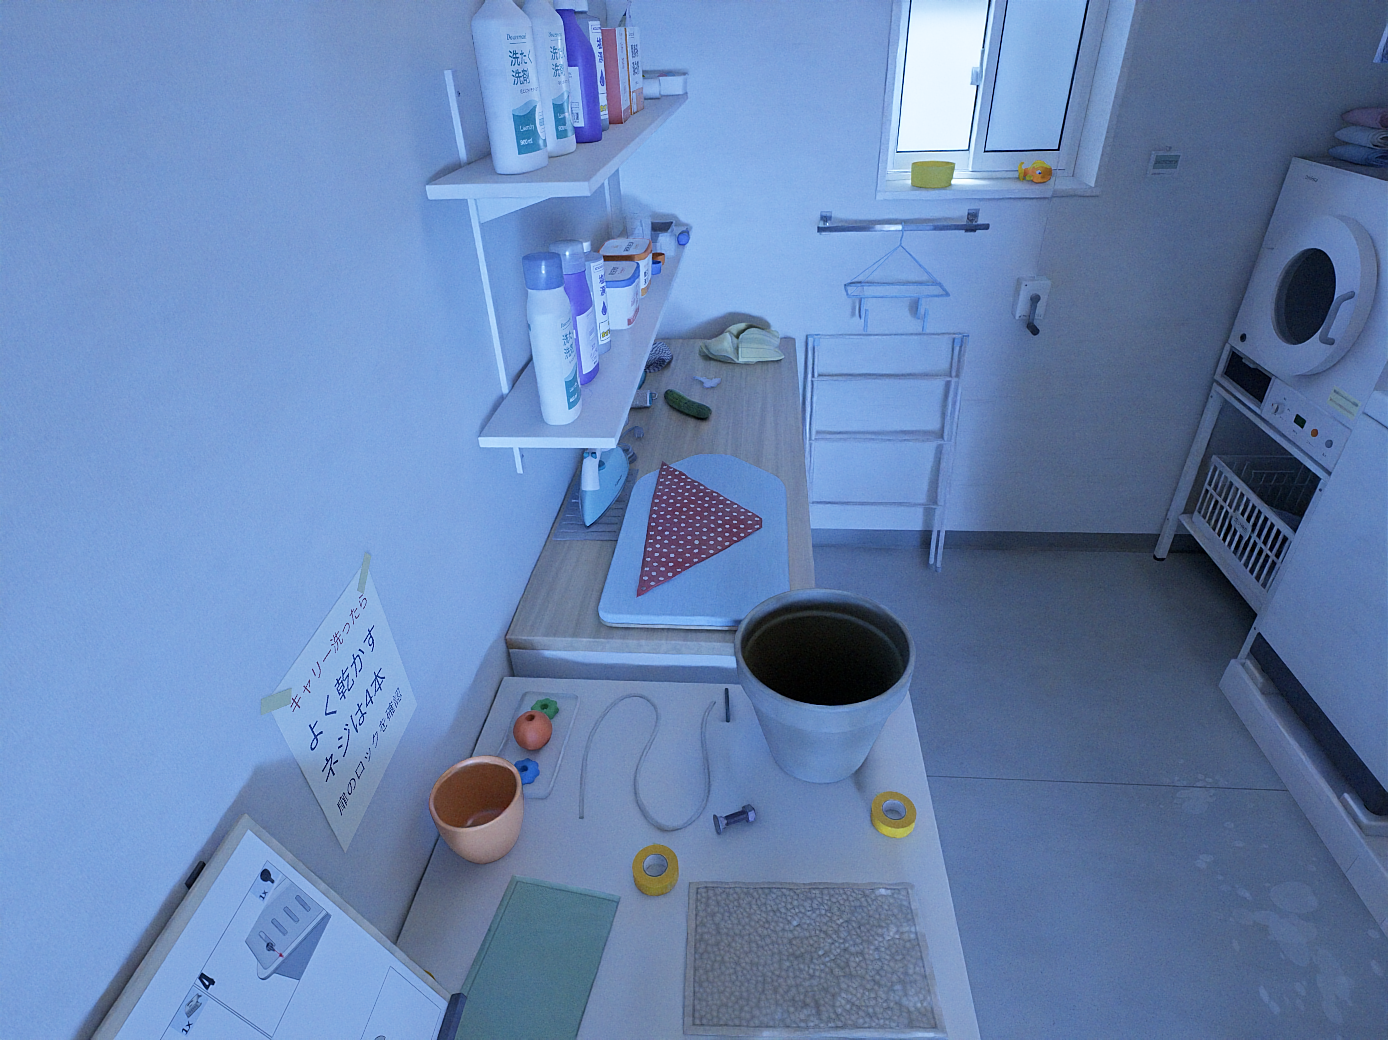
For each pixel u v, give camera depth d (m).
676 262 1.997
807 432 2.663
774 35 2.114
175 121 0.582
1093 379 2.571
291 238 0.728
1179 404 2.595
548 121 1.121
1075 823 1.954
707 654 1.331
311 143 0.757
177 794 0.595
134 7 0.543
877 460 2.799
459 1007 0.778
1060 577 2.800
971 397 2.640
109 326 0.527
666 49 2.152
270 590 0.705
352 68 0.830
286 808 0.733
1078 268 2.383
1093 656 2.454
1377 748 1.753
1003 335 2.515
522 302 1.425
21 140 0.462
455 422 1.123
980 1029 1.565
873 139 2.234
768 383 2.244
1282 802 1.984
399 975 0.739
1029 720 2.242
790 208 2.354
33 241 0.471
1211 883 1.808
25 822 0.471
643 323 1.599
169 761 0.586
